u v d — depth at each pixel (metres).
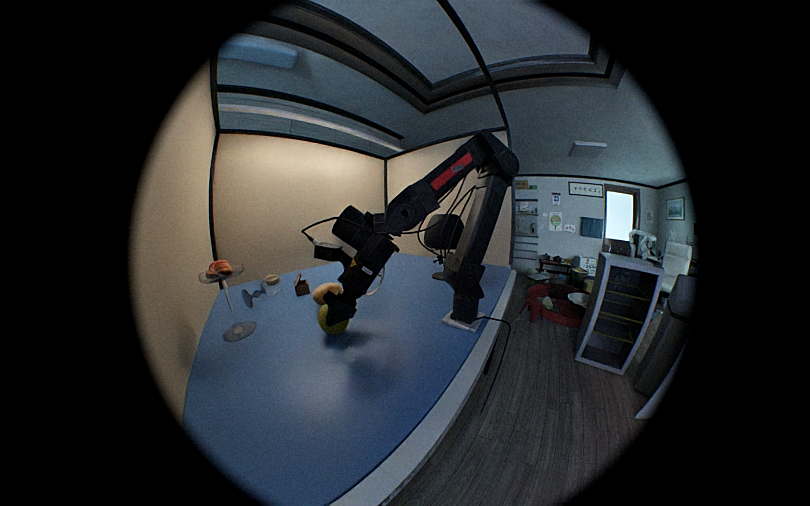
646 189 1.234
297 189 0.773
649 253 1.302
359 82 0.880
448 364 0.248
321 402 0.164
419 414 0.161
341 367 0.236
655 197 1.094
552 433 0.425
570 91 0.599
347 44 0.482
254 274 0.640
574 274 2.194
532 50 0.421
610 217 2.081
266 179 0.622
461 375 0.225
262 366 0.196
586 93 0.521
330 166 0.905
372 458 0.101
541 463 0.297
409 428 0.141
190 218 0.229
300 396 0.164
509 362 1.049
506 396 0.765
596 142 1.072
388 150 1.840
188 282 0.198
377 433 0.133
